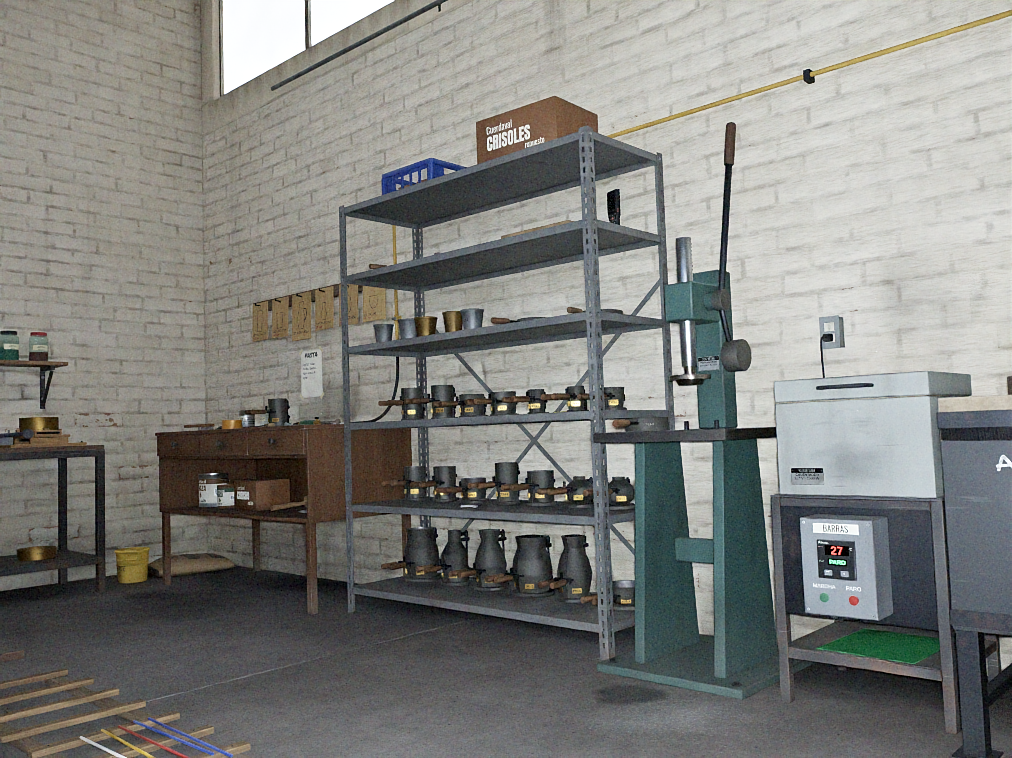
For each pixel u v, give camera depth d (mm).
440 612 4042
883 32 3025
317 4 5426
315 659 3261
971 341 2810
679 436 2779
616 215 3525
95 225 5624
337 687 2885
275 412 4898
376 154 4894
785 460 2612
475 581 4137
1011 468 2055
